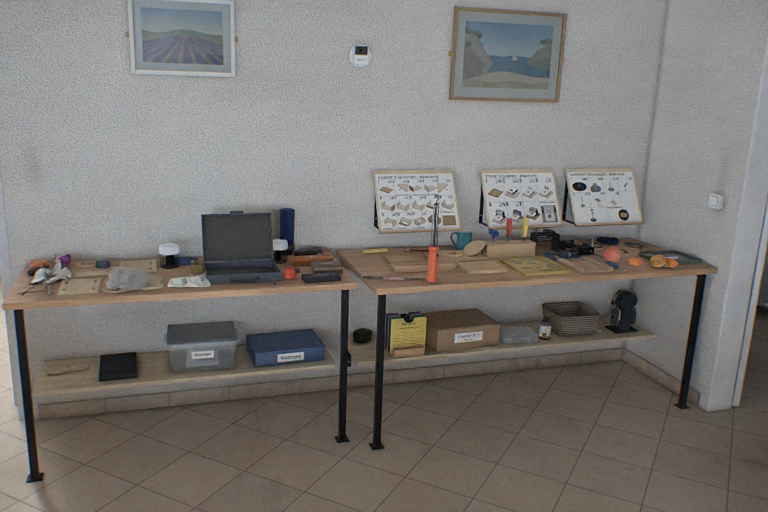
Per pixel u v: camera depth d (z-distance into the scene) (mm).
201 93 3246
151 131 3221
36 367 3328
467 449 3244
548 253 3664
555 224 3800
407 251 3647
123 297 2779
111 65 3104
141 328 3431
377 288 2996
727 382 3696
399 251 3642
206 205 3379
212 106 3274
